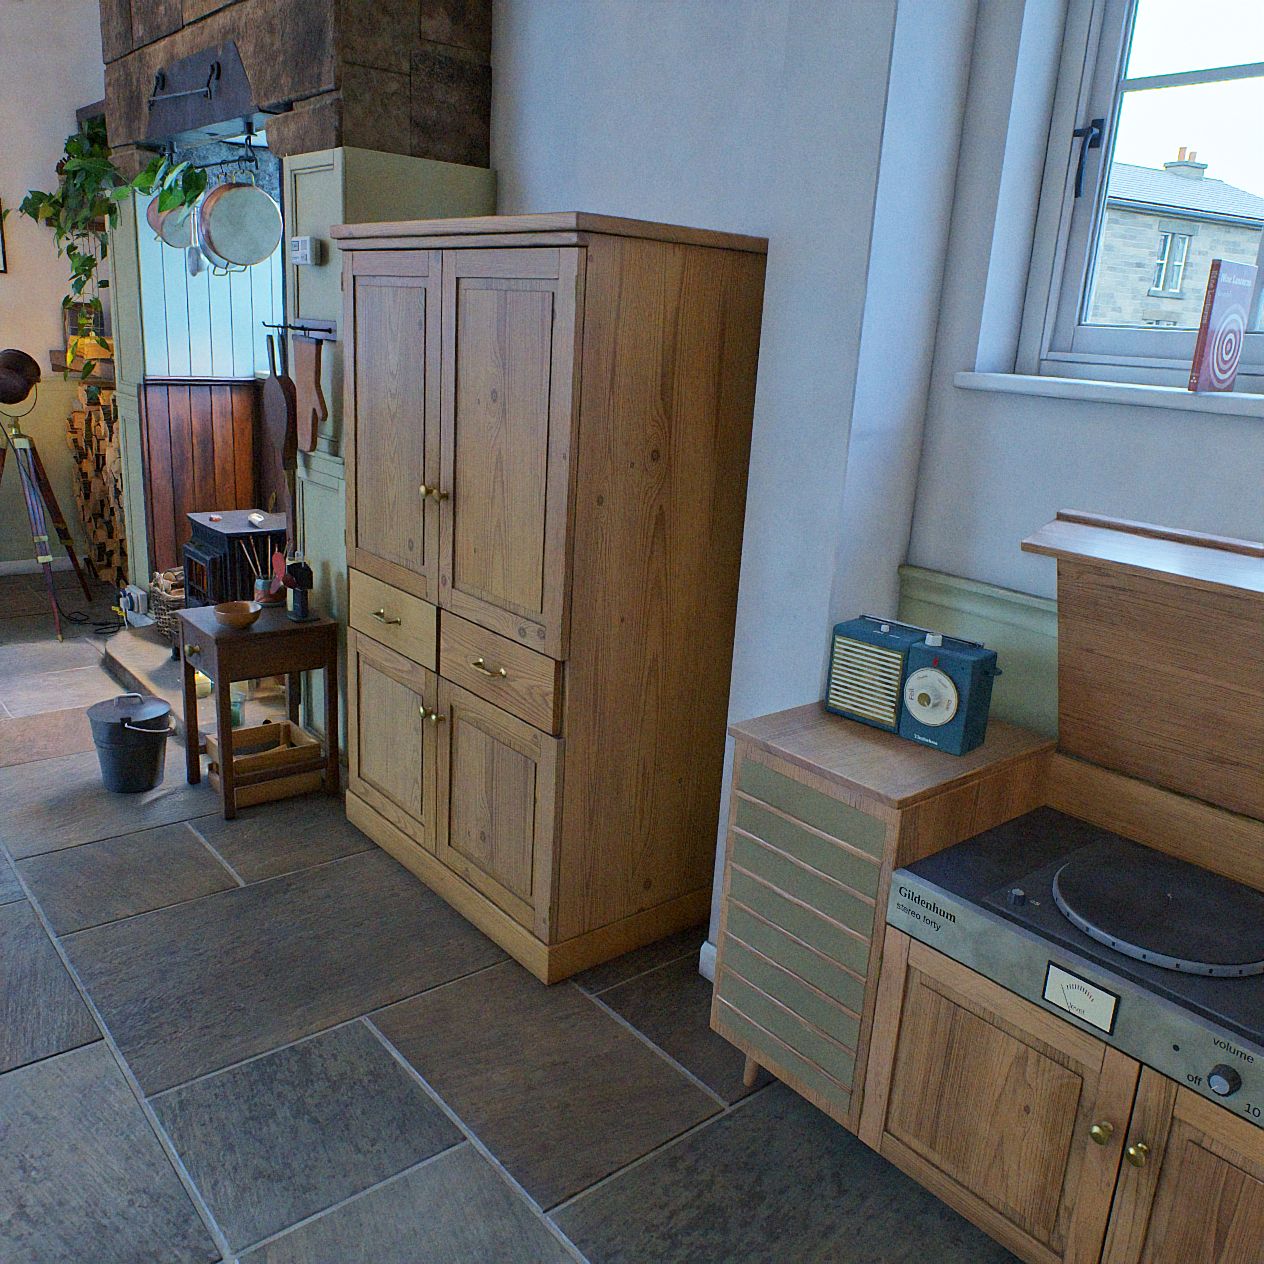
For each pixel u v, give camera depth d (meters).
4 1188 1.711
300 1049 2.071
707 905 2.596
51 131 4.989
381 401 2.563
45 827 2.858
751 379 2.276
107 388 5.191
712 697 2.438
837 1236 1.718
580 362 1.988
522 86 2.863
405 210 2.854
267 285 4.370
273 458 4.419
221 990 2.232
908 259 1.900
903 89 1.788
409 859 2.740
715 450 2.258
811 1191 1.805
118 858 2.726
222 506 4.465
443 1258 1.634
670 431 2.166
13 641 4.327
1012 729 1.916
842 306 1.888
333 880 2.685
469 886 2.521
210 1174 1.763
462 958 2.394
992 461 1.950
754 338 2.253
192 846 2.808
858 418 1.917
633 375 2.072
